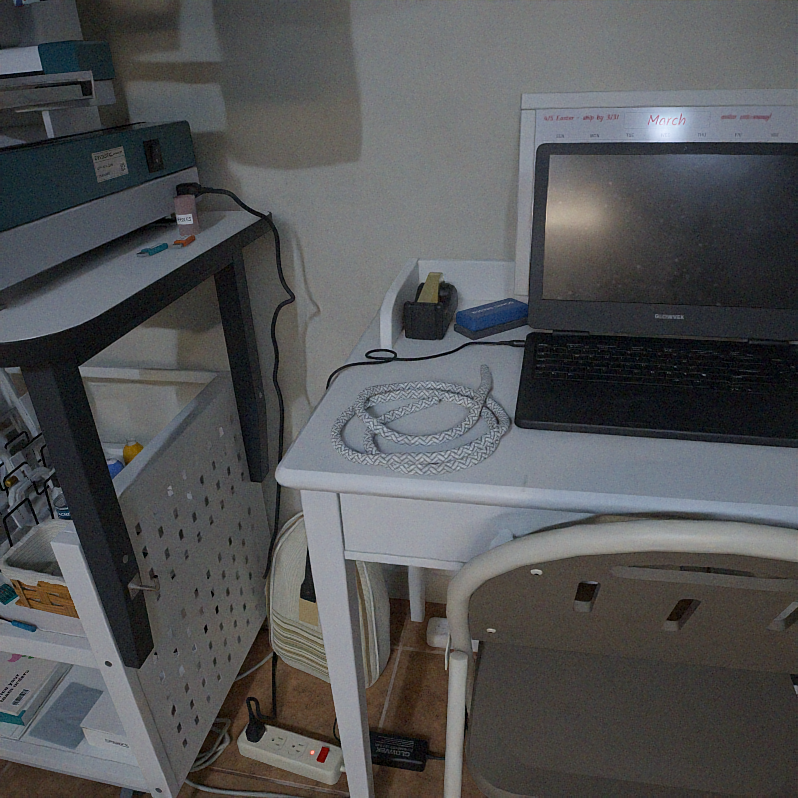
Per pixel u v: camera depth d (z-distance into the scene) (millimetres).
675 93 933
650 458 666
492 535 687
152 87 1099
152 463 922
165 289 776
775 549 431
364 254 1163
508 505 638
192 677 1059
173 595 990
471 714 750
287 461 695
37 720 1105
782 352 835
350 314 1223
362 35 997
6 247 671
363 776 948
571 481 637
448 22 965
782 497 596
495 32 959
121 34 1067
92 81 712
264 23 1016
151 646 888
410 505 690
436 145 1052
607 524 471
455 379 850
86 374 1251
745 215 830
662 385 769
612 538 463
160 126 936
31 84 701
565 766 687
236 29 1029
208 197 1172
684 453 670
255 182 1141
